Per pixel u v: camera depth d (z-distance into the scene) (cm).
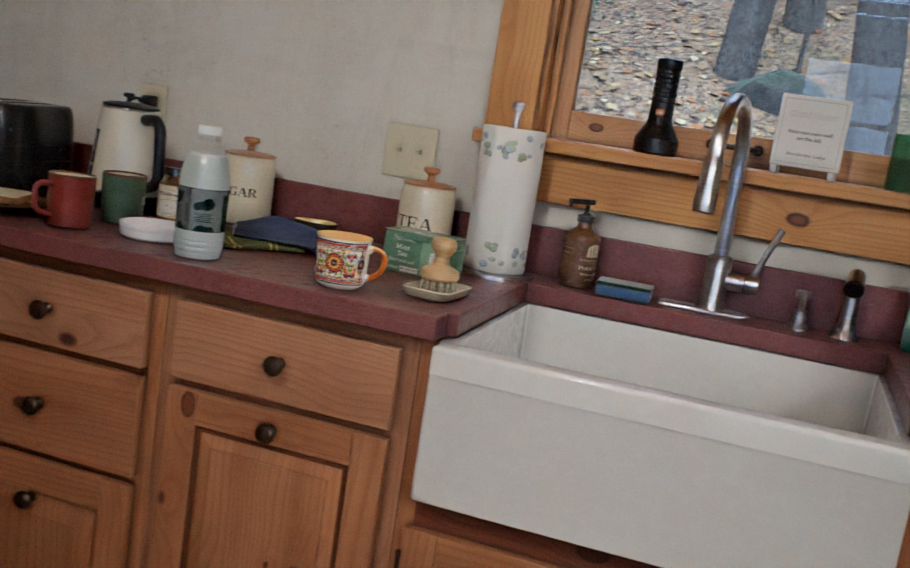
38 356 183.6
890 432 151.7
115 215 197.5
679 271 205.0
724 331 190.8
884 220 191.9
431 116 219.5
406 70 220.0
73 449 183.8
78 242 175.4
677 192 203.3
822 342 185.6
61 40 246.6
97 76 244.7
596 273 210.3
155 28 238.1
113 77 243.3
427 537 163.7
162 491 178.8
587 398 148.8
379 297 165.6
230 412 172.4
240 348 170.2
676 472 146.4
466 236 218.2
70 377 182.0
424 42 217.9
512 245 199.9
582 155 205.0
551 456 152.0
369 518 166.6
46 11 246.9
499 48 210.9
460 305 168.9
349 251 165.0
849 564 140.4
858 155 199.4
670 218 204.3
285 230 208.0
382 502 167.7
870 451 137.4
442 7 215.7
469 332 168.1
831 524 140.5
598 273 210.2
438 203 207.4
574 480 151.3
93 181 186.4
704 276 197.3
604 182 207.6
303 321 168.1
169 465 177.7
